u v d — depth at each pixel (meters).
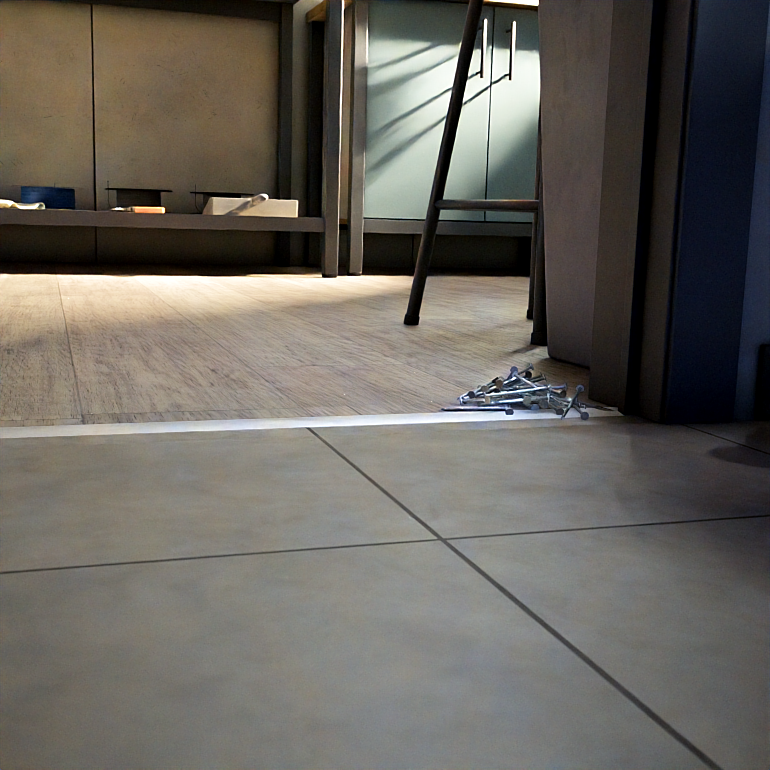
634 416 0.945
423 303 2.155
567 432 0.863
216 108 3.441
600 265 1.001
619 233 0.967
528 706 0.373
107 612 0.448
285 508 0.615
